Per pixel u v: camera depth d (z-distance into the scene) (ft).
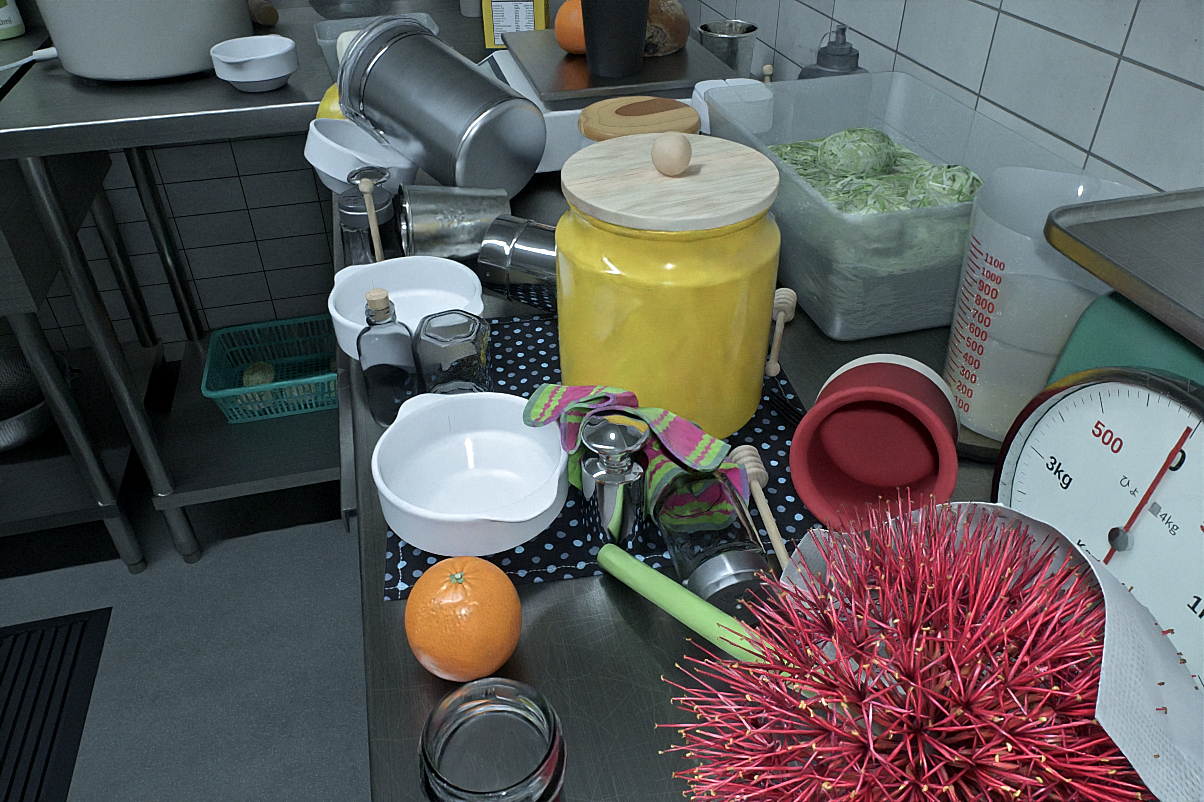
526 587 1.678
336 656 4.909
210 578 5.385
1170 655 0.969
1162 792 0.838
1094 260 1.275
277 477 5.245
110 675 4.828
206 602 5.233
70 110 3.962
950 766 1.073
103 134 3.878
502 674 1.522
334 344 6.242
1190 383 1.248
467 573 1.457
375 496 1.889
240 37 4.409
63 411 4.668
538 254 2.318
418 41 2.862
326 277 6.644
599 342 1.837
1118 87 2.193
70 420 4.711
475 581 1.441
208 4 4.170
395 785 1.361
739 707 1.059
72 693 4.695
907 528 1.200
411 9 5.409
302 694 4.714
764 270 1.782
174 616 5.152
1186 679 0.953
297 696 4.705
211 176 6.015
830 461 1.862
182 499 5.168
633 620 1.612
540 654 1.554
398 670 1.531
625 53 3.115
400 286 2.410
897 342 2.344
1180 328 1.151
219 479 5.232
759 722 1.108
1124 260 1.302
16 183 4.253
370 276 2.349
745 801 1.101
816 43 3.628
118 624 5.110
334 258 3.143
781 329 2.332
